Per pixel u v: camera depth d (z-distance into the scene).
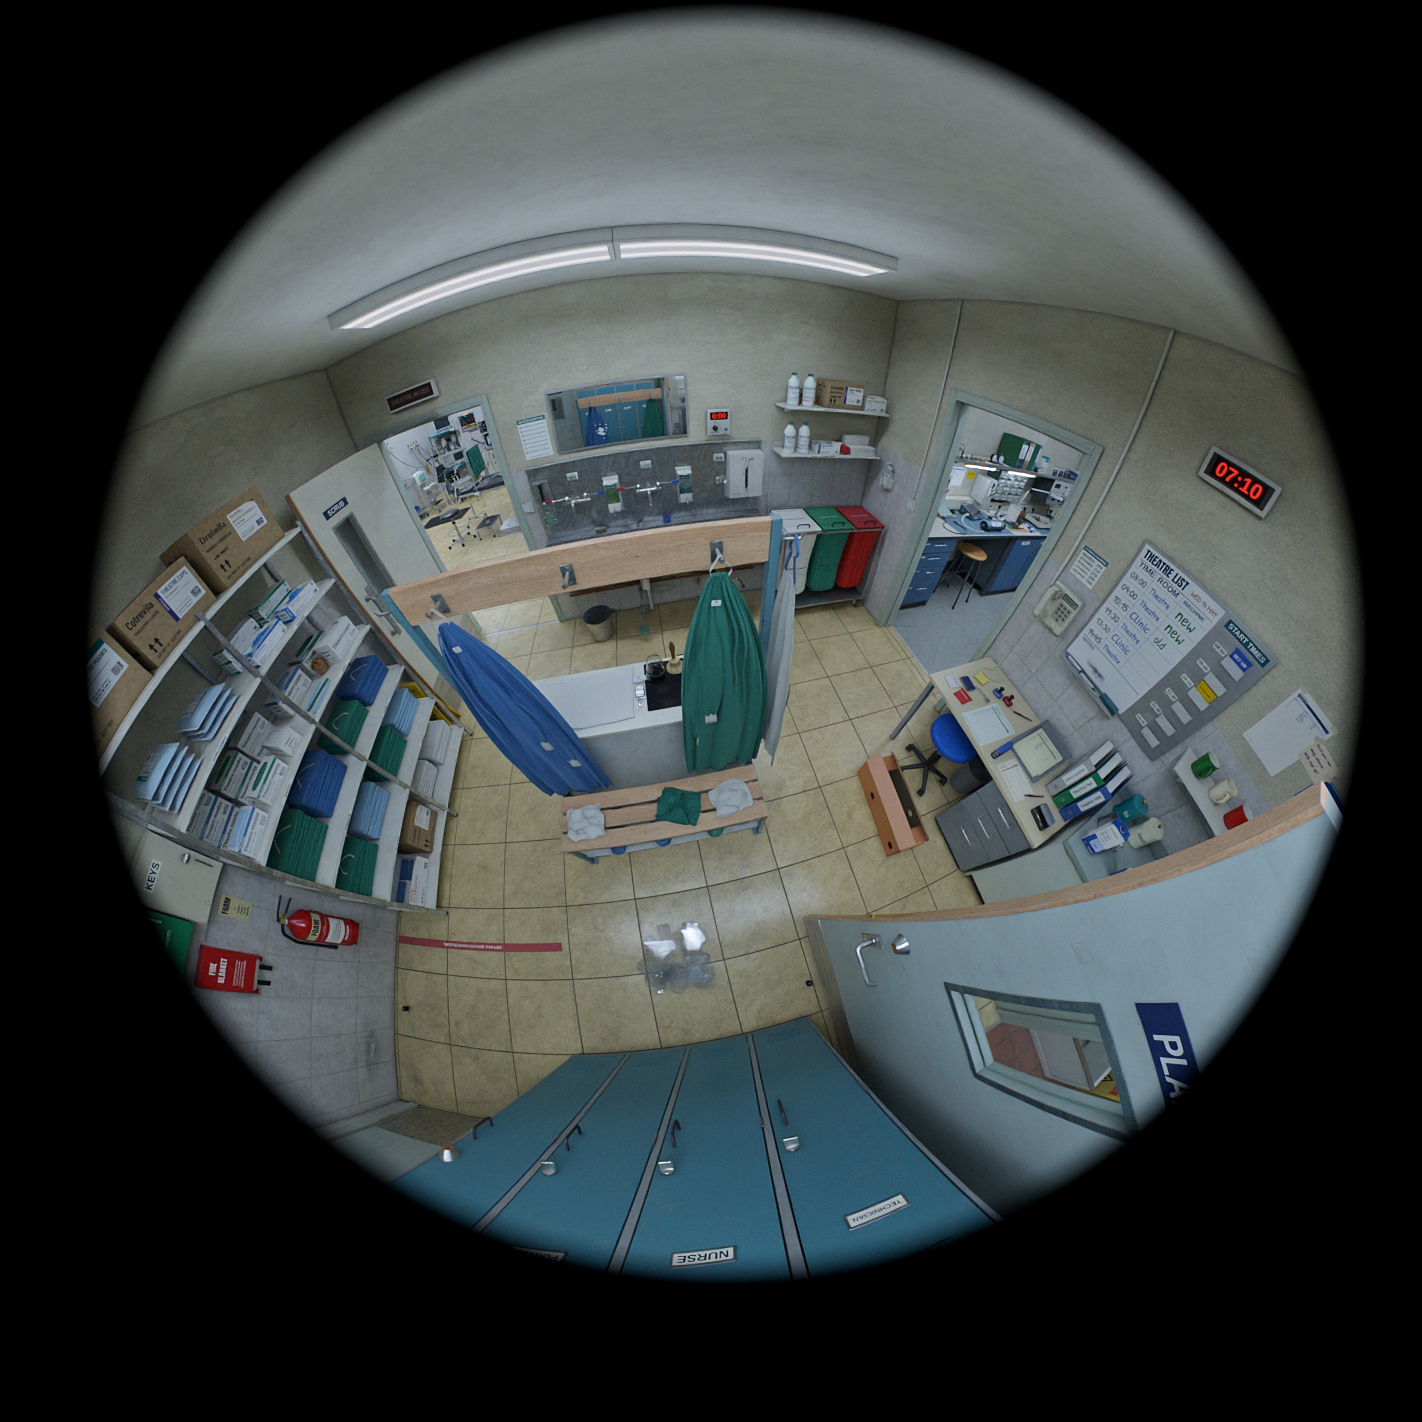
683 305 1.563
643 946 1.399
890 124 0.192
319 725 0.928
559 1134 0.351
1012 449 2.538
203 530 0.407
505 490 6.058
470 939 1.282
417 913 1.306
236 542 0.562
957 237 0.566
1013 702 1.590
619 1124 0.427
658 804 1.552
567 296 1.354
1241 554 0.426
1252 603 0.410
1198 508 0.554
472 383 1.539
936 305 1.398
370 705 1.379
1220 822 0.436
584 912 1.501
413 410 1.493
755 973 1.311
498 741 1.058
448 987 1.054
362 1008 0.684
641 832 1.474
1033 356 1.012
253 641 0.692
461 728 2.131
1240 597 0.453
